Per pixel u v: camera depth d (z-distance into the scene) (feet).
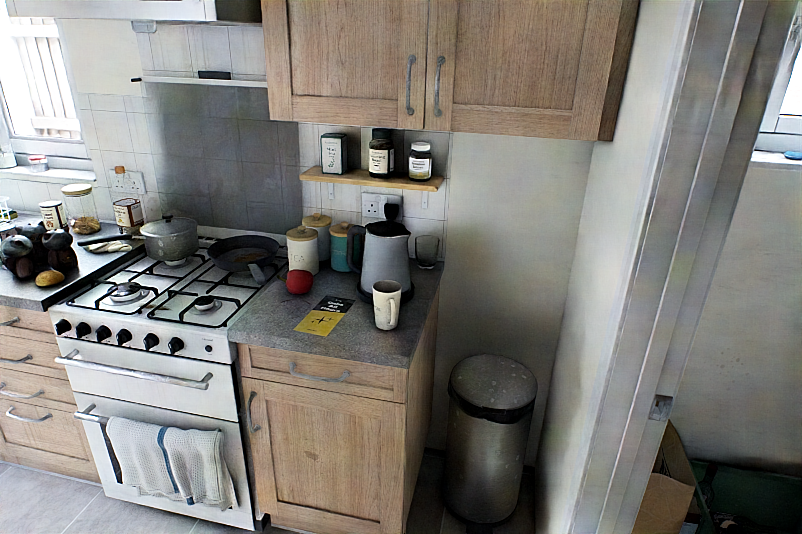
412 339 4.431
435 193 5.664
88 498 6.319
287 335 4.435
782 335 5.499
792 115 5.018
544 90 4.068
